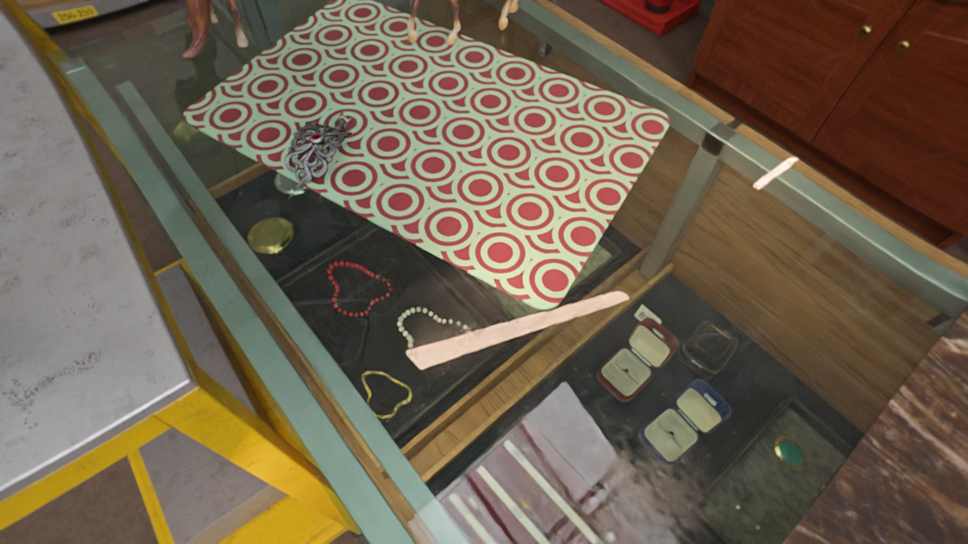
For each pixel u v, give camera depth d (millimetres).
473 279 777
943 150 1448
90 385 408
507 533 595
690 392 663
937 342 436
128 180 1751
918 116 1445
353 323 753
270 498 981
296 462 655
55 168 532
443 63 628
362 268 796
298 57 632
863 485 374
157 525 1000
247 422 522
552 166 540
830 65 1543
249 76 612
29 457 380
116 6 2193
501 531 596
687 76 2073
